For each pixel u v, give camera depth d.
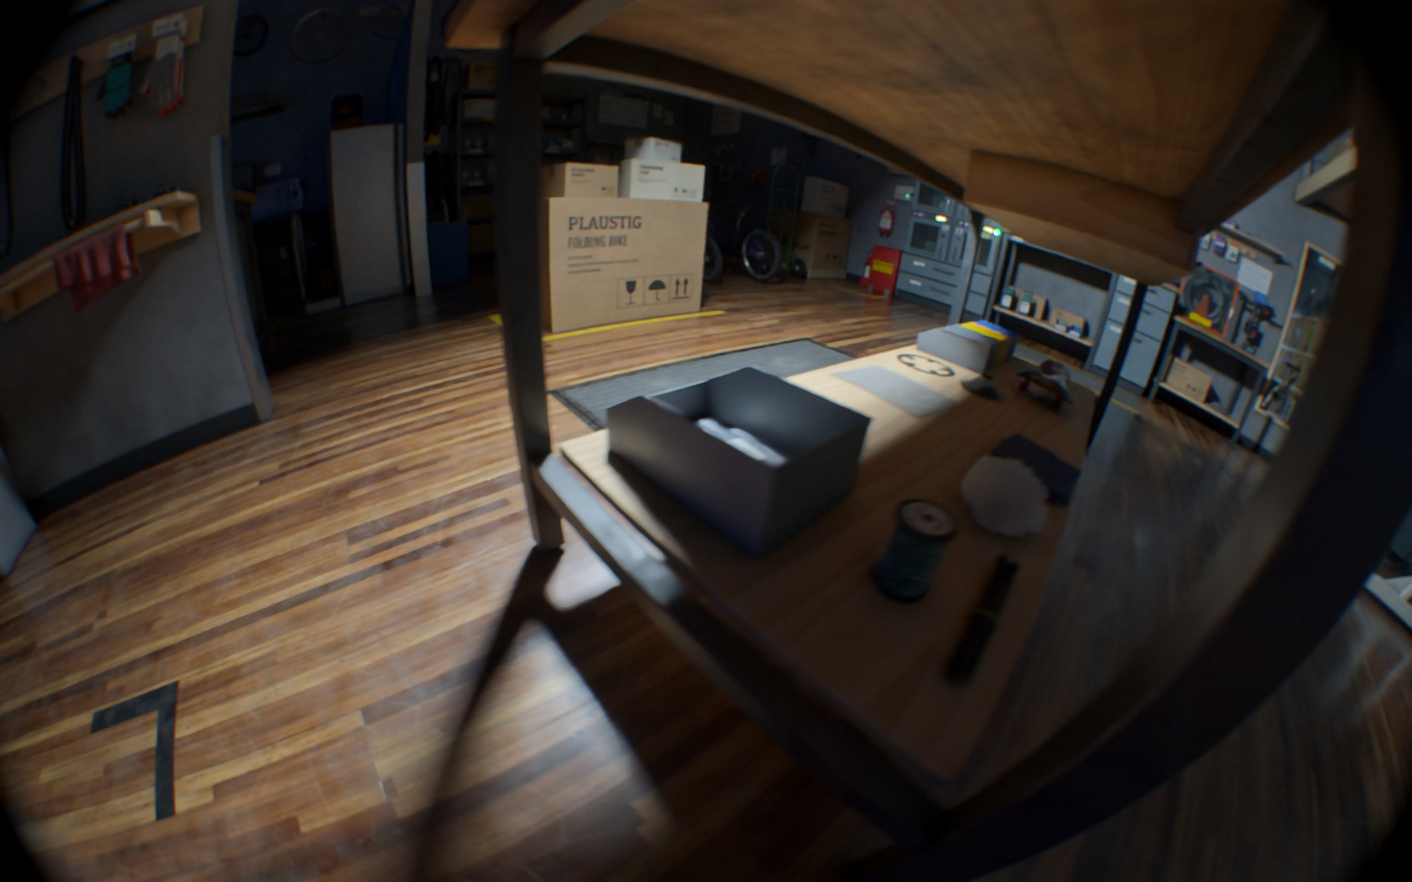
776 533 0.479
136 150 0.379
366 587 0.634
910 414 0.866
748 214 5.438
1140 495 1.116
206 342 0.840
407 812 0.352
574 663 0.588
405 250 2.725
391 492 0.867
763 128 4.735
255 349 1.037
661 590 0.460
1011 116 0.452
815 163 4.430
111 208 0.392
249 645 0.463
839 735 0.325
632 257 2.032
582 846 0.370
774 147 4.739
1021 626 0.398
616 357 1.695
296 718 0.400
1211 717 0.085
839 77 0.504
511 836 0.363
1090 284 2.771
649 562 0.494
